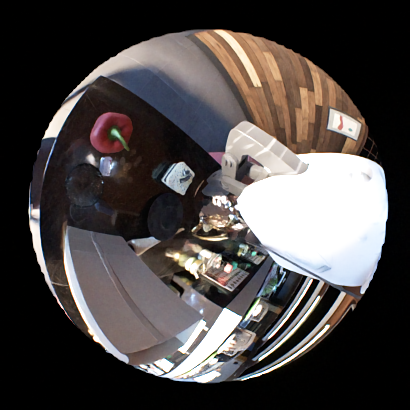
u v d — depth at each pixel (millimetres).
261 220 78
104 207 214
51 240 150
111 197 269
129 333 82
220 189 118
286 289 6585
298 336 1652
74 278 112
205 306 452
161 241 439
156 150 327
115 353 55
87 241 199
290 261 83
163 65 713
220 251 879
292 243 71
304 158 65
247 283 688
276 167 67
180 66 831
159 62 666
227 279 656
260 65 895
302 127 1640
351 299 929
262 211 74
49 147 344
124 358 51
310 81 744
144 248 342
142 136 282
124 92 195
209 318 432
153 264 435
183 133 375
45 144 289
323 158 54
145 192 342
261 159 71
